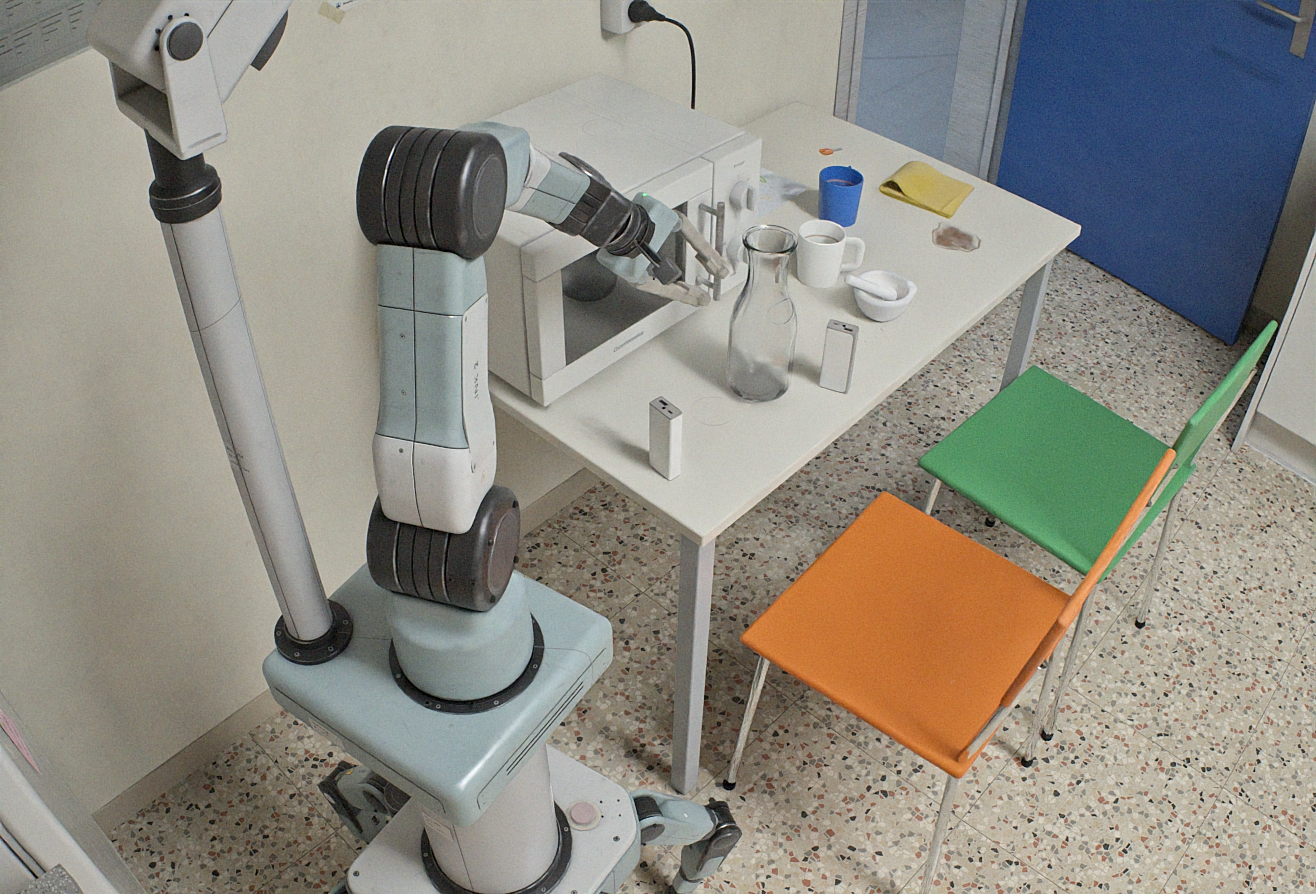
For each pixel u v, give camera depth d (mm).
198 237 812
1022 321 2155
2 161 1170
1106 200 3091
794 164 2138
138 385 1505
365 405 1888
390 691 1132
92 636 1643
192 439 1631
